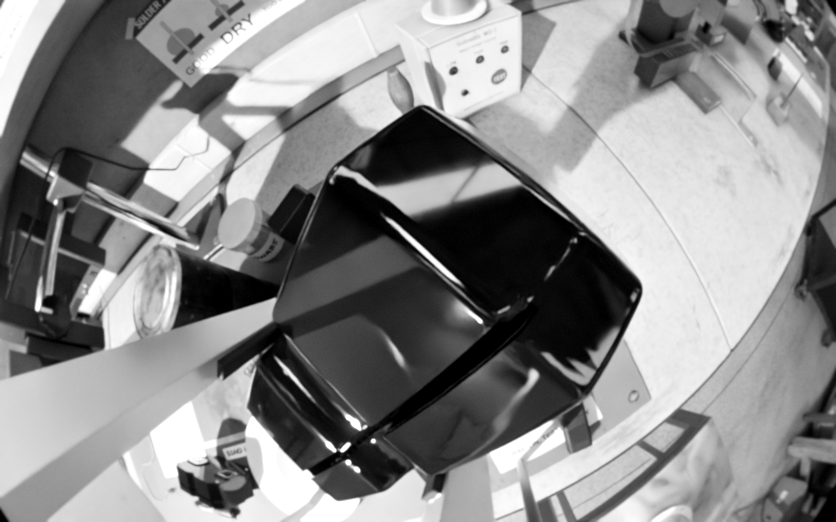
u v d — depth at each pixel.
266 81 0.448
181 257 0.219
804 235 0.654
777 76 0.226
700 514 0.182
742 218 0.250
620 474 0.798
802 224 0.186
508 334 0.080
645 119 0.337
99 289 0.573
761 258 0.223
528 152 0.371
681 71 0.314
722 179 0.275
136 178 0.463
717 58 0.241
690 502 0.206
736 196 0.260
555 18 0.445
